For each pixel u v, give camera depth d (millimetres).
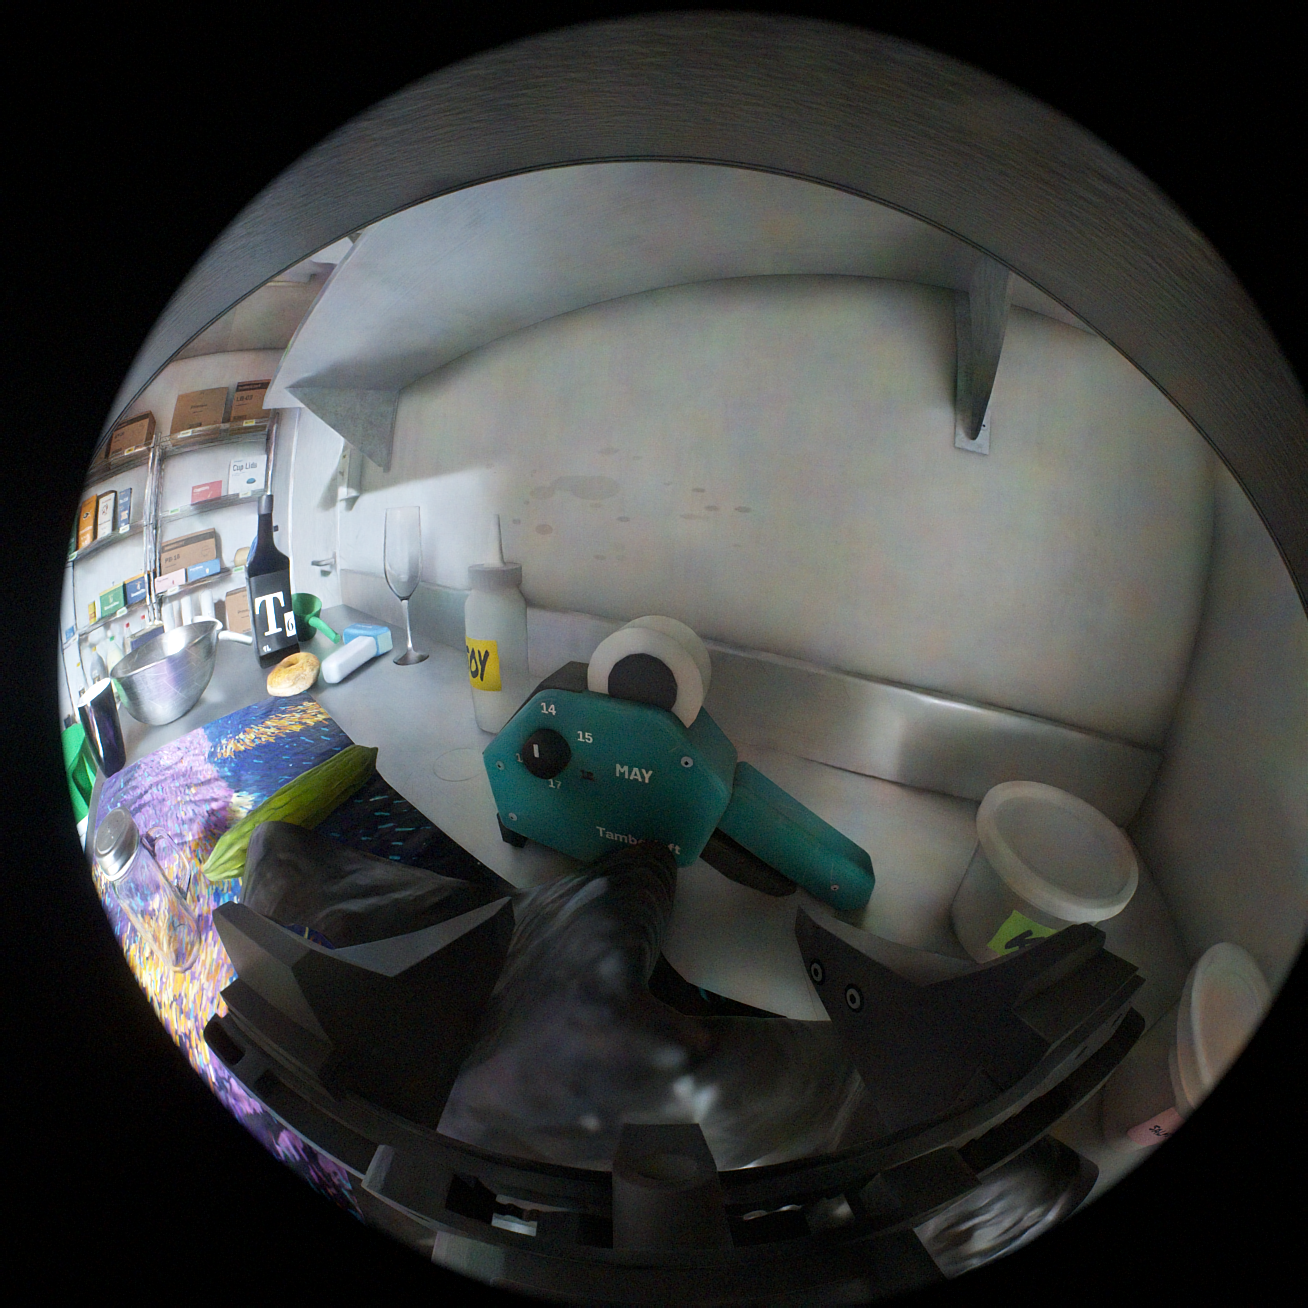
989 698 315
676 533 389
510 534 474
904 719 326
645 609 426
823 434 310
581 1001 79
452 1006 56
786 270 255
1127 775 242
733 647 379
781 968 172
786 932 194
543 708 180
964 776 316
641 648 172
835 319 268
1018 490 257
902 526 308
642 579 417
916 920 198
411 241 135
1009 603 287
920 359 254
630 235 208
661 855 173
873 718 337
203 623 259
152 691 121
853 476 312
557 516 438
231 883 97
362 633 457
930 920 197
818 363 289
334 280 129
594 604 450
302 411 839
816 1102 64
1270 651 83
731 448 344
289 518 1005
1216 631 163
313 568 929
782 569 360
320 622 483
